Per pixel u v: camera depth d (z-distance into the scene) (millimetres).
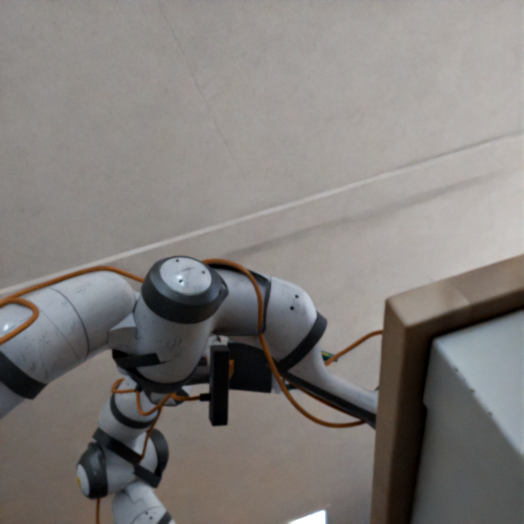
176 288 764
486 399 363
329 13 2531
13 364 711
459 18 2738
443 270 3865
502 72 3002
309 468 4996
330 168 3056
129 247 2988
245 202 3029
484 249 3851
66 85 2388
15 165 2536
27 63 2294
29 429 3627
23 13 2185
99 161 2639
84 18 2254
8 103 2367
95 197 2748
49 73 2340
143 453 1381
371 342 4136
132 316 823
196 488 4651
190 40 2423
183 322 770
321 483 5224
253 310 866
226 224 3052
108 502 4392
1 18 2175
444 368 393
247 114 2713
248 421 4296
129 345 829
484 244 3818
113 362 3483
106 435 1356
